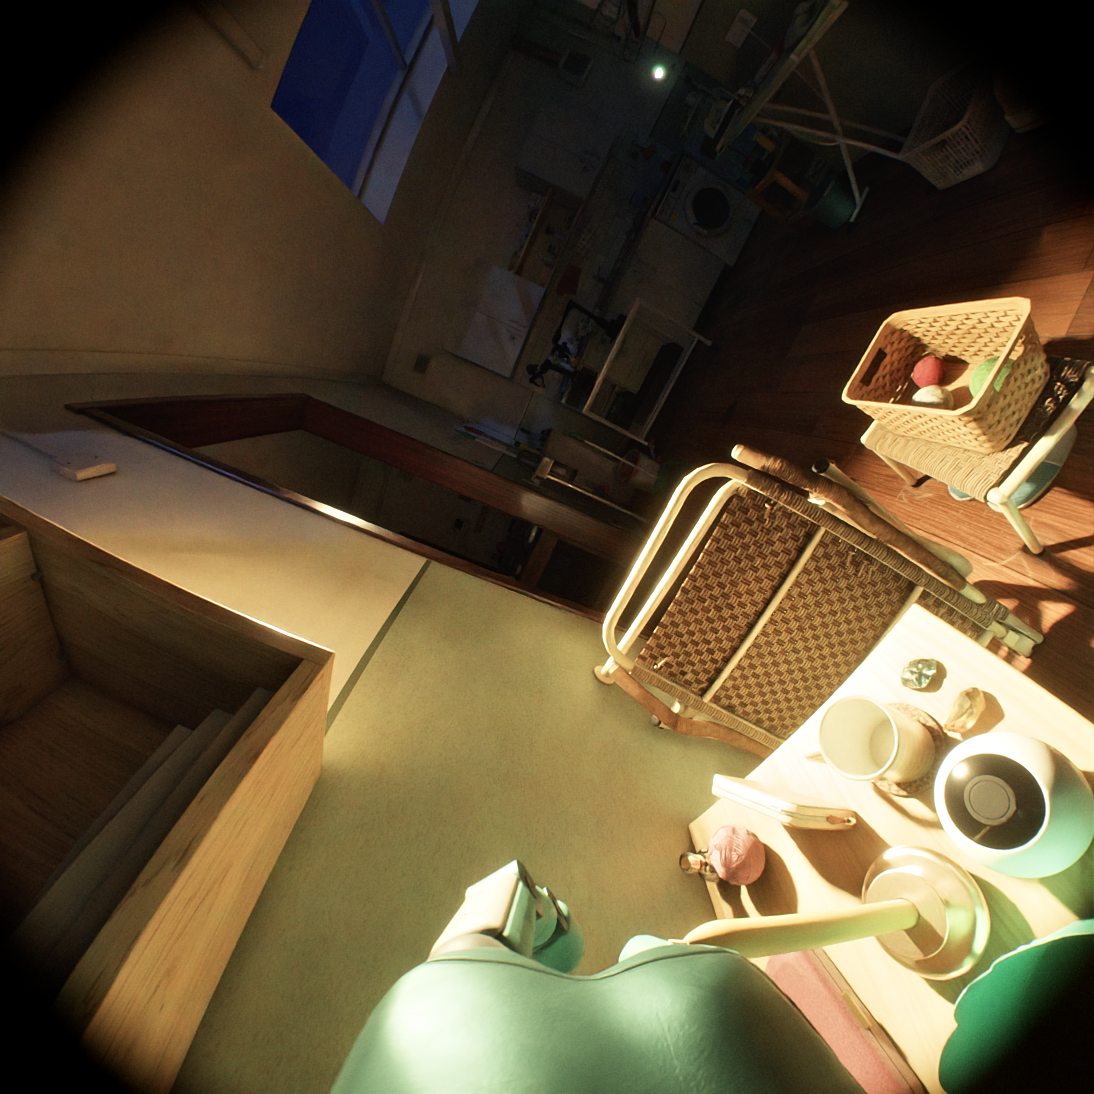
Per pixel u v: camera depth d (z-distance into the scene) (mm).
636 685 647
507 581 905
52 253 582
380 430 1749
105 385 817
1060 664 417
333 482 3248
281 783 223
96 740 237
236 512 655
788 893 304
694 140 2469
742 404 1839
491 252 2918
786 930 144
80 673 260
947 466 538
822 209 1333
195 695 267
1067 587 436
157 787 148
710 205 2537
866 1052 150
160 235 869
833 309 1318
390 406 2432
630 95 2300
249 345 1568
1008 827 133
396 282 2711
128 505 508
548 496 1965
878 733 290
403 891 285
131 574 219
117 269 790
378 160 1915
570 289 3009
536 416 3602
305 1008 178
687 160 2185
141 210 760
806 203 1425
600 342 2810
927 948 153
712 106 1193
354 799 340
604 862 392
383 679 498
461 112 2122
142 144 641
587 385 2568
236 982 170
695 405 2433
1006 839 132
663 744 633
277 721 197
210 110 755
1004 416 411
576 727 585
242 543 590
